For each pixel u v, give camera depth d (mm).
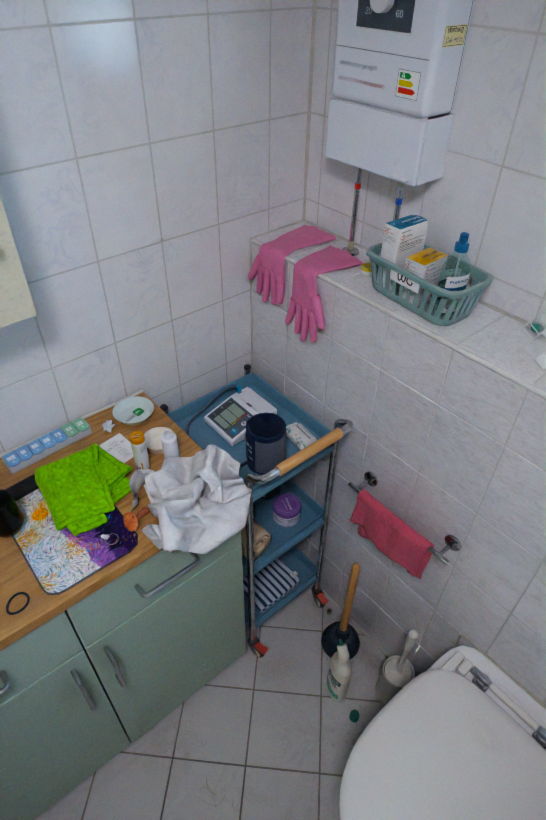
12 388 1120
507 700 1183
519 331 1023
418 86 916
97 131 965
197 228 1215
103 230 1071
